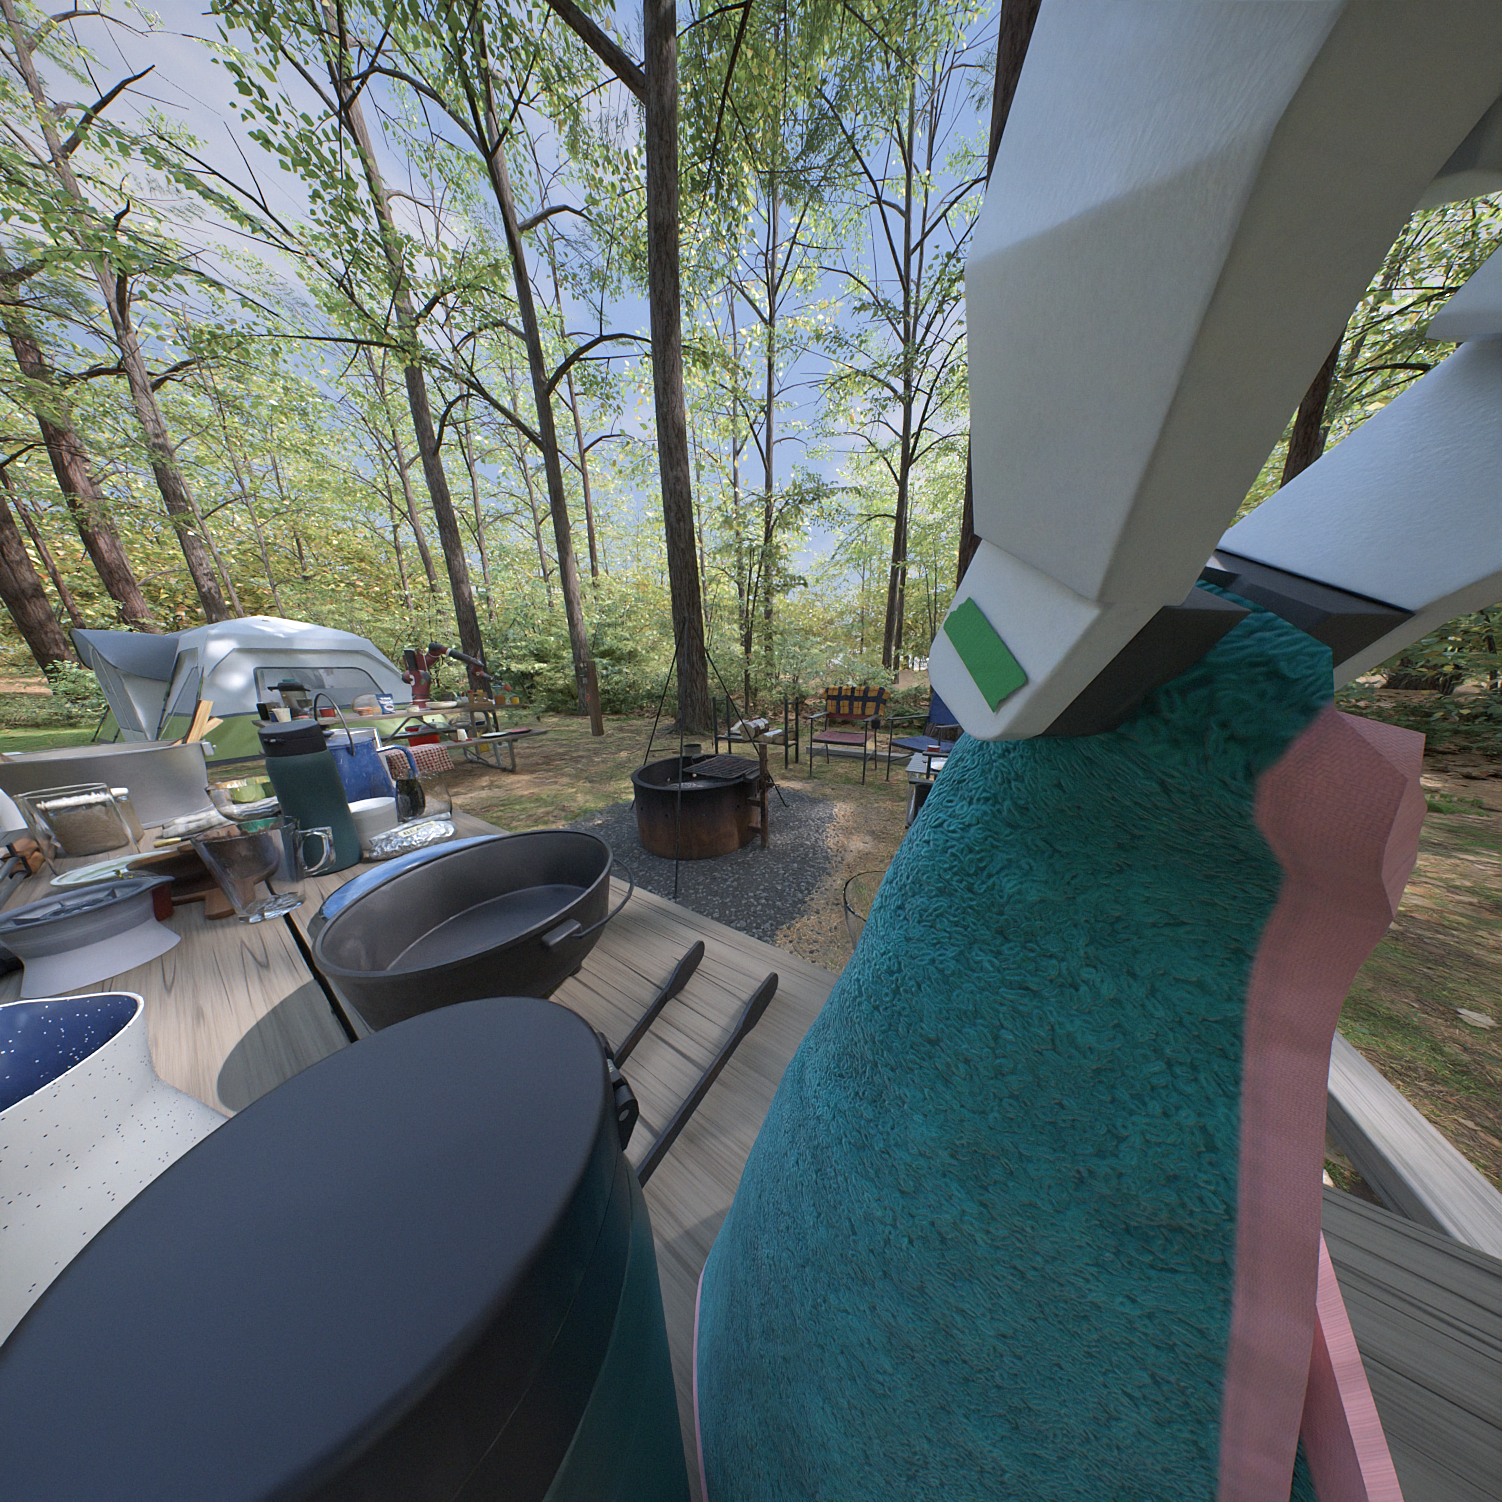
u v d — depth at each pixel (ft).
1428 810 8.031
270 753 1.650
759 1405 0.305
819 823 8.042
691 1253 0.614
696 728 19.660
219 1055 0.953
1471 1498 0.424
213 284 17.815
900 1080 0.212
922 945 0.203
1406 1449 0.451
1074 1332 0.175
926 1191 0.206
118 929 1.231
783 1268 0.288
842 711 12.111
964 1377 0.203
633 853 6.899
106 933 1.210
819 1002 1.071
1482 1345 0.518
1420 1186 2.169
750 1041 0.962
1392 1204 2.242
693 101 19.251
